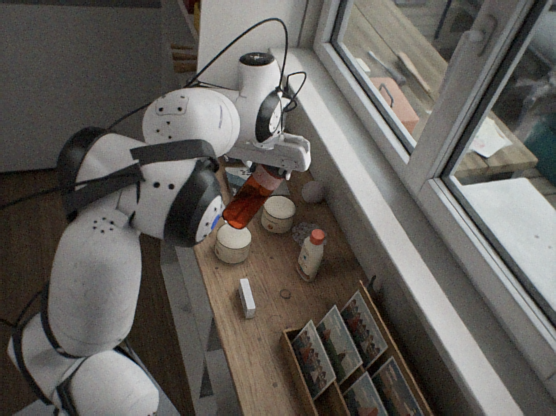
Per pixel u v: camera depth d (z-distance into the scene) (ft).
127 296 2.355
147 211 2.262
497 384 3.446
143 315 7.191
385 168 4.712
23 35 6.944
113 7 7.027
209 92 2.657
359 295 4.089
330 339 4.169
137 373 2.737
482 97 3.701
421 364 4.438
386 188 4.535
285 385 4.193
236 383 4.138
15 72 7.251
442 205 4.034
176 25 7.131
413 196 4.482
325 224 5.428
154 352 6.866
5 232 7.741
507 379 3.483
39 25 6.914
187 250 6.372
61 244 2.223
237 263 4.884
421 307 3.752
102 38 7.268
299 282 4.880
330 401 4.041
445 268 4.032
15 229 7.801
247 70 3.473
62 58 7.301
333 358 4.121
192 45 7.315
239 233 4.817
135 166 2.253
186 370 6.466
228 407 5.193
